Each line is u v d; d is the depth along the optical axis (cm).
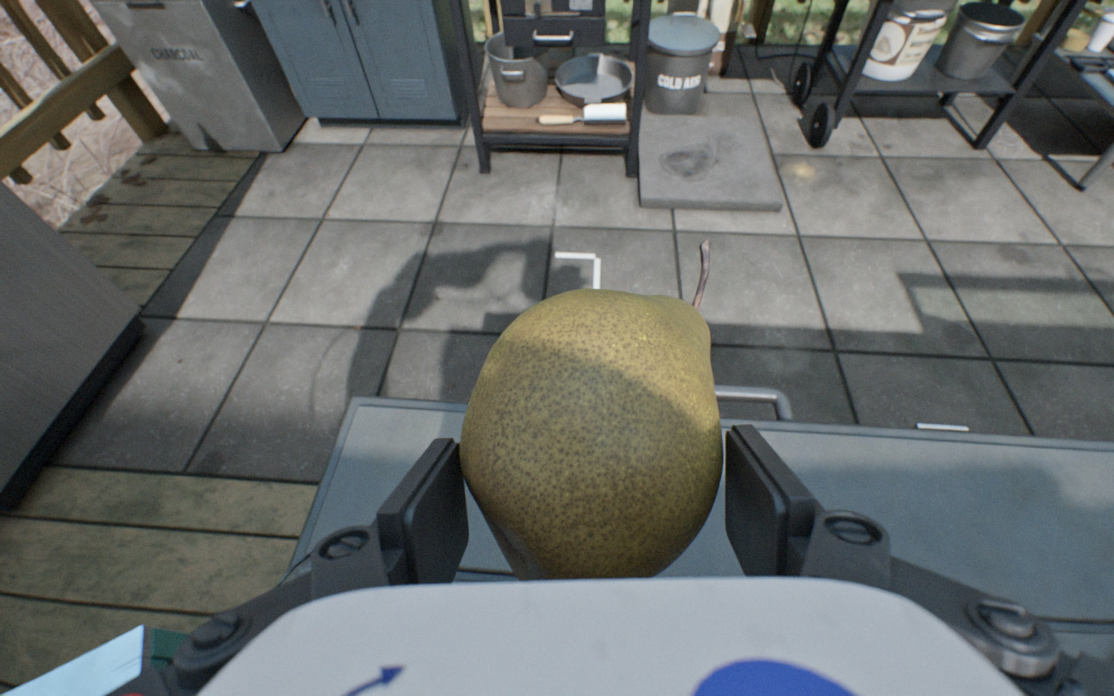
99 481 112.6
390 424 48.9
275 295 145.4
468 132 194.5
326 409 121.9
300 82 178.2
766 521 9.9
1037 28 220.9
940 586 7.7
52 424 114.5
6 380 101.5
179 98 174.2
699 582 6.4
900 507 42.6
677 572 40.1
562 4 141.9
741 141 178.6
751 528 10.9
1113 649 35.8
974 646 6.8
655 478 10.5
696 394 11.7
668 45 174.6
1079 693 6.0
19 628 95.1
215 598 97.3
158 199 174.7
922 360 125.1
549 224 160.3
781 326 132.9
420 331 136.4
